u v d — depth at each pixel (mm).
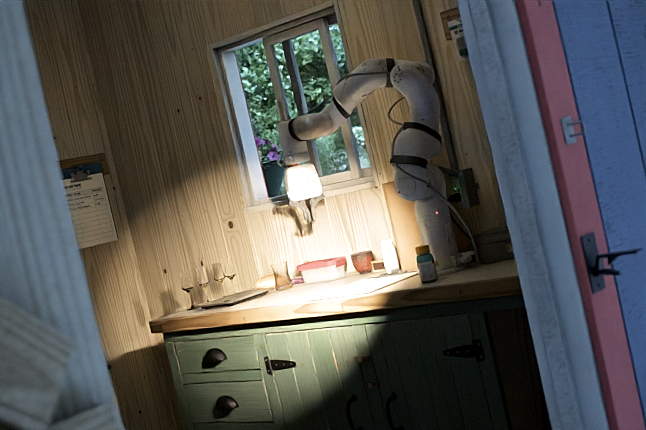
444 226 3049
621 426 1737
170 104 4182
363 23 3515
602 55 1918
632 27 2027
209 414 3522
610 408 1733
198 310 3584
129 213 4458
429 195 3048
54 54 4325
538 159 1735
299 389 3234
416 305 2858
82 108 4386
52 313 935
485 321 2762
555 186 1726
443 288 2789
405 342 2940
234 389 3422
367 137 3584
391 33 3450
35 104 958
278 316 3194
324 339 3132
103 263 4351
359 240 3686
